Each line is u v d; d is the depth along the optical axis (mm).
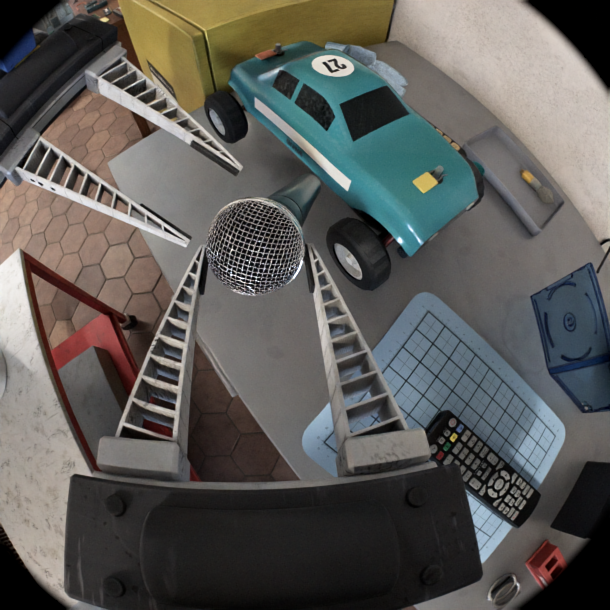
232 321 356
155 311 1262
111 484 74
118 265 1315
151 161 416
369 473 95
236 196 398
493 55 382
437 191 262
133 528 66
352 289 367
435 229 267
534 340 352
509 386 334
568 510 268
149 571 51
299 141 297
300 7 381
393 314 360
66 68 120
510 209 404
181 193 400
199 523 63
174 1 388
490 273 376
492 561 272
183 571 52
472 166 307
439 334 352
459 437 301
